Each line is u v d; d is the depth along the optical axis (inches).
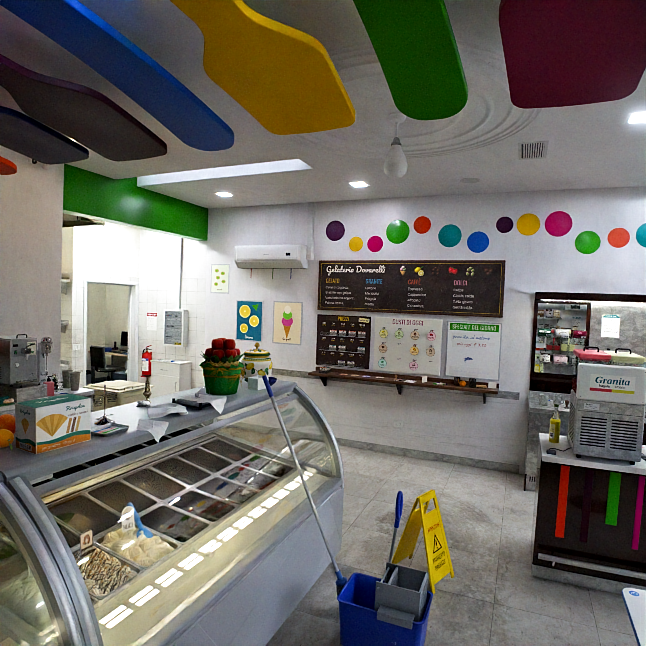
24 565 76.91
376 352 232.82
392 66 79.45
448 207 217.59
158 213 235.11
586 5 61.13
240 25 71.44
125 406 97.71
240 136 149.71
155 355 291.71
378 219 231.38
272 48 76.93
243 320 264.34
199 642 71.97
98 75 109.06
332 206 241.02
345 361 239.59
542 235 201.72
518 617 108.45
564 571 122.91
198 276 277.10
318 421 131.54
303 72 83.24
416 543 143.55
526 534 150.63
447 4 78.94
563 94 81.19
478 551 139.36
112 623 66.73
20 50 97.19
